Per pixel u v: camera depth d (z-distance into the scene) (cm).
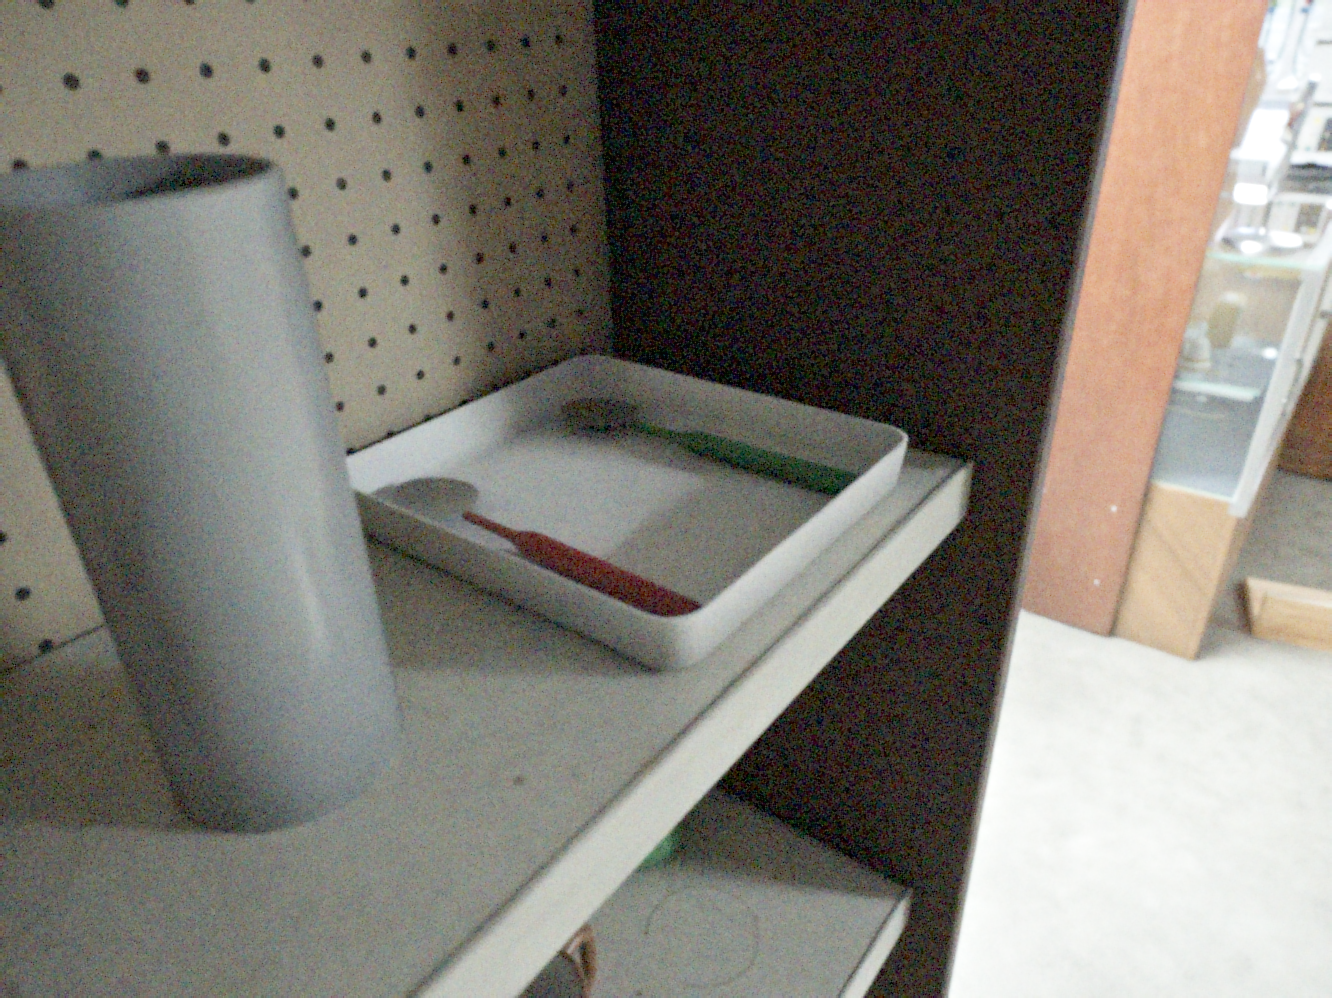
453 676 35.7
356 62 41.9
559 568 40.4
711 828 71.8
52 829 29.8
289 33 39.2
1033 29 40.5
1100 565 217.9
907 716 60.6
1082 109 40.5
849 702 63.3
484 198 49.8
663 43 51.7
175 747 27.9
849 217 49.1
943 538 53.5
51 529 37.1
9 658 37.2
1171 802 180.2
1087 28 39.2
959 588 54.2
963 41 42.3
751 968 61.6
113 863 28.5
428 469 49.9
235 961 25.5
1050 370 45.9
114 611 25.8
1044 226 43.4
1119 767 188.4
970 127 43.6
